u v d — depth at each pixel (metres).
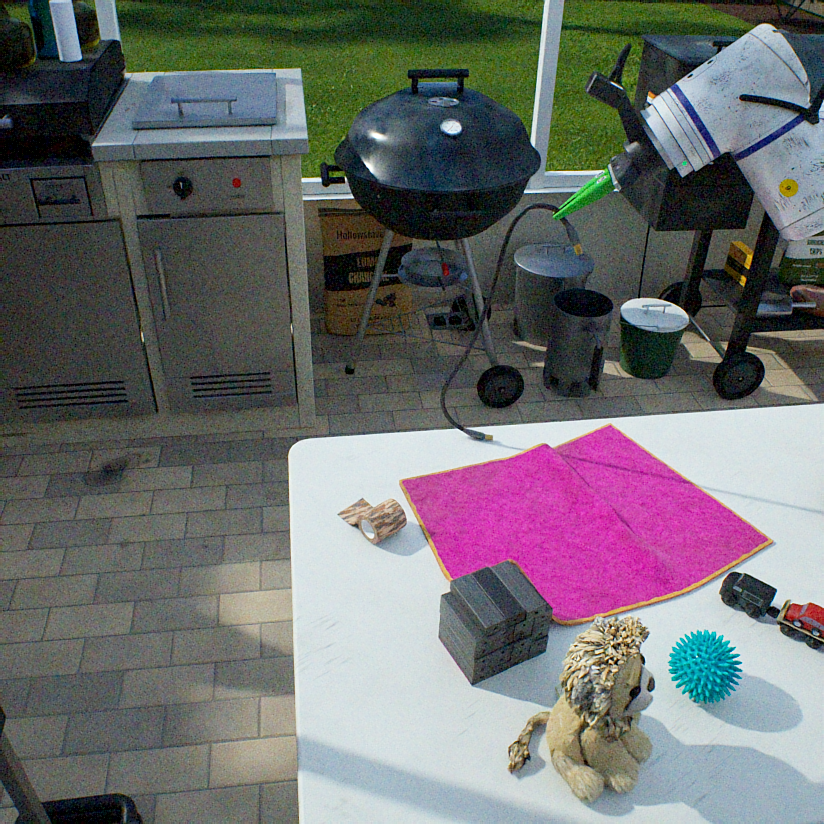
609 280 3.161
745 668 0.929
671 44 2.247
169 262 2.098
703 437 1.283
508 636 0.889
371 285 2.559
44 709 1.687
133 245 2.080
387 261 2.810
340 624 0.972
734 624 0.981
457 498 1.151
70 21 1.935
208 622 1.887
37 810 1.202
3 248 2.012
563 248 2.810
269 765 1.602
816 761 0.834
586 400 2.646
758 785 0.812
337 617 0.980
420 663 0.929
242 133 1.962
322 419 2.534
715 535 1.100
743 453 1.253
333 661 0.929
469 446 1.253
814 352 2.923
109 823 1.474
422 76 2.238
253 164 1.977
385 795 0.800
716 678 0.851
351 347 2.879
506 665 0.918
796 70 0.864
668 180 2.284
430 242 2.965
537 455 1.218
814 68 2.156
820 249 2.757
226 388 2.358
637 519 1.123
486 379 2.525
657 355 2.682
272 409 2.439
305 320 2.278
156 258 2.030
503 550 1.071
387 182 2.134
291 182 2.041
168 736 1.647
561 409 2.603
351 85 5.658
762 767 0.828
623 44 7.034
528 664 0.931
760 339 2.988
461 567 1.045
